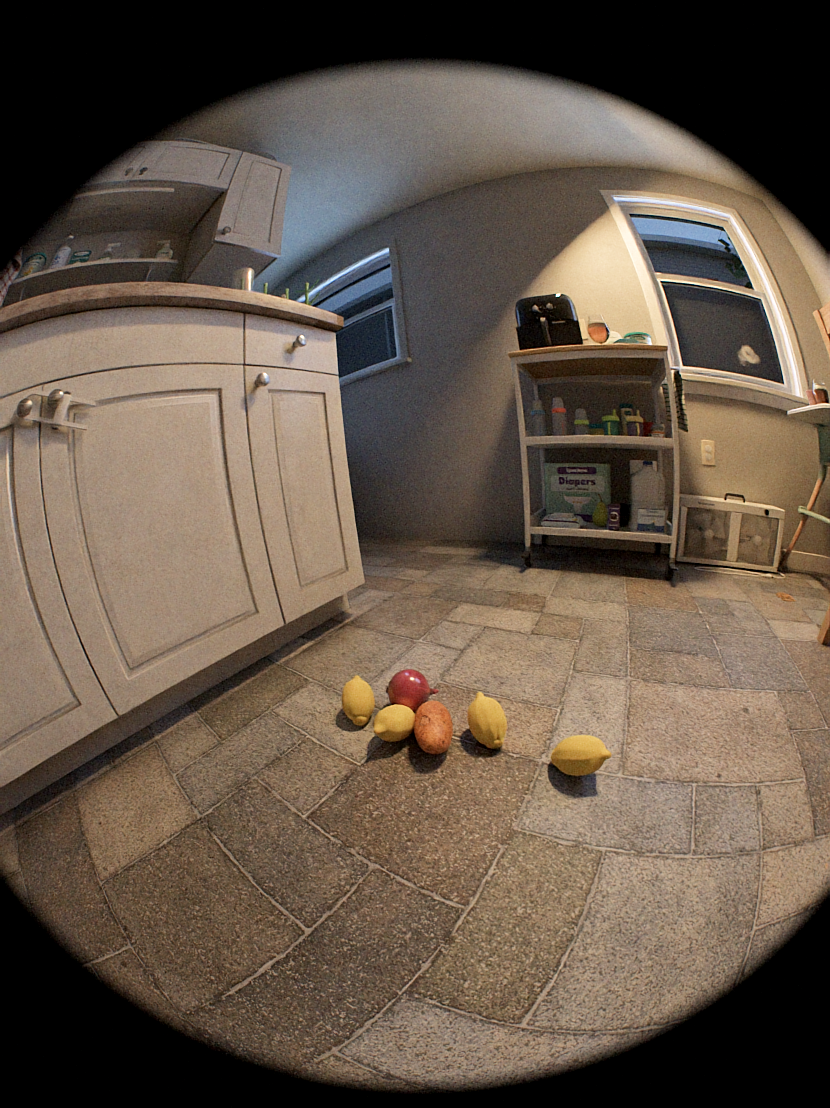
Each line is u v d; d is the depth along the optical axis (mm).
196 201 337
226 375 507
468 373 1474
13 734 151
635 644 651
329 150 466
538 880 233
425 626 885
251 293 455
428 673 675
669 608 775
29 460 199
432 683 640
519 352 962
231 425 549
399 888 246
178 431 452
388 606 1041
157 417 407
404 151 558
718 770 276
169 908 144
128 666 409
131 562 412
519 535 1648
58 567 283
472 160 631
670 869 178
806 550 751
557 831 293
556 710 512
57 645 278
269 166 388
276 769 430
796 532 725
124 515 390
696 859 170
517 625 830
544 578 1131
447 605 1003
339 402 795
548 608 900
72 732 276
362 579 961
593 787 343
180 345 396
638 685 519
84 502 317
